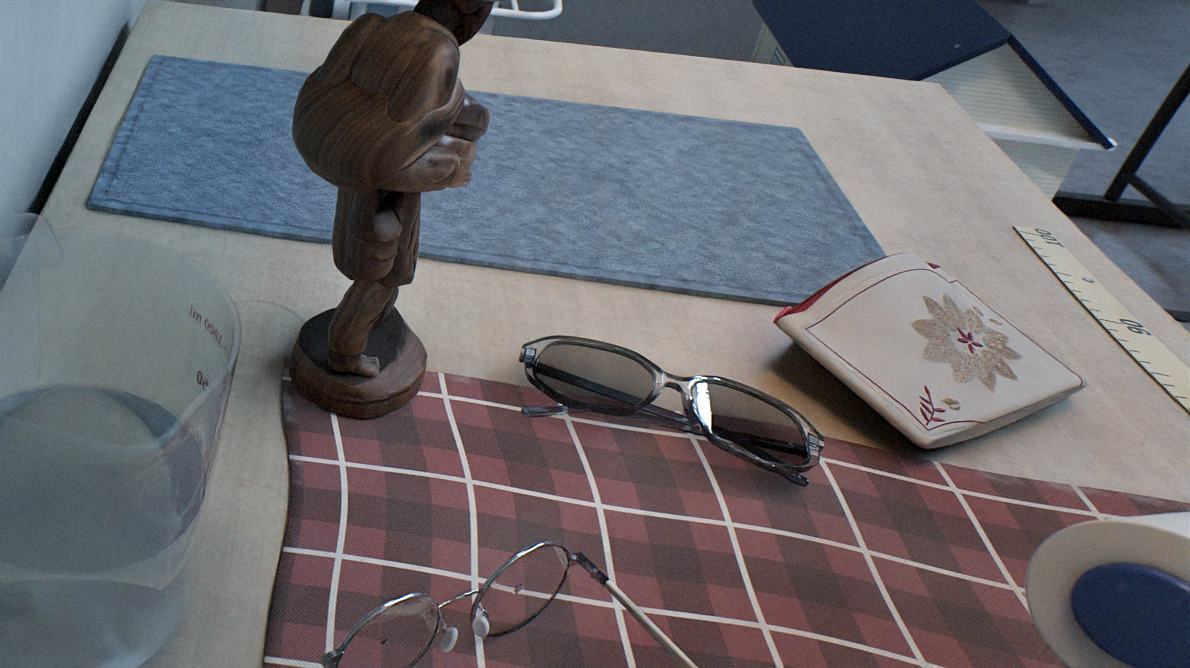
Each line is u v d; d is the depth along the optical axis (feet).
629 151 2.795
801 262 2.403
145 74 3.069
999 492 1.862
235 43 3.305
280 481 1.821
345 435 1.911
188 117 2.862
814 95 3.144
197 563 1.675
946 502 1.838
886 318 2.019
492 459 1.881
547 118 2.931
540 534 1.749
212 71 3.102
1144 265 7.930
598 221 2.511
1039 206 2.672
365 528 1.741
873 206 2.642
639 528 1.768
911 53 5.038
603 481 1.850
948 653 1.594
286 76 3.092
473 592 1.495
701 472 1.876
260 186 2.583
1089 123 4.846
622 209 2.559
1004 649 1.605
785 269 2.378
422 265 2.361
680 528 1.771
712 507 1.812
